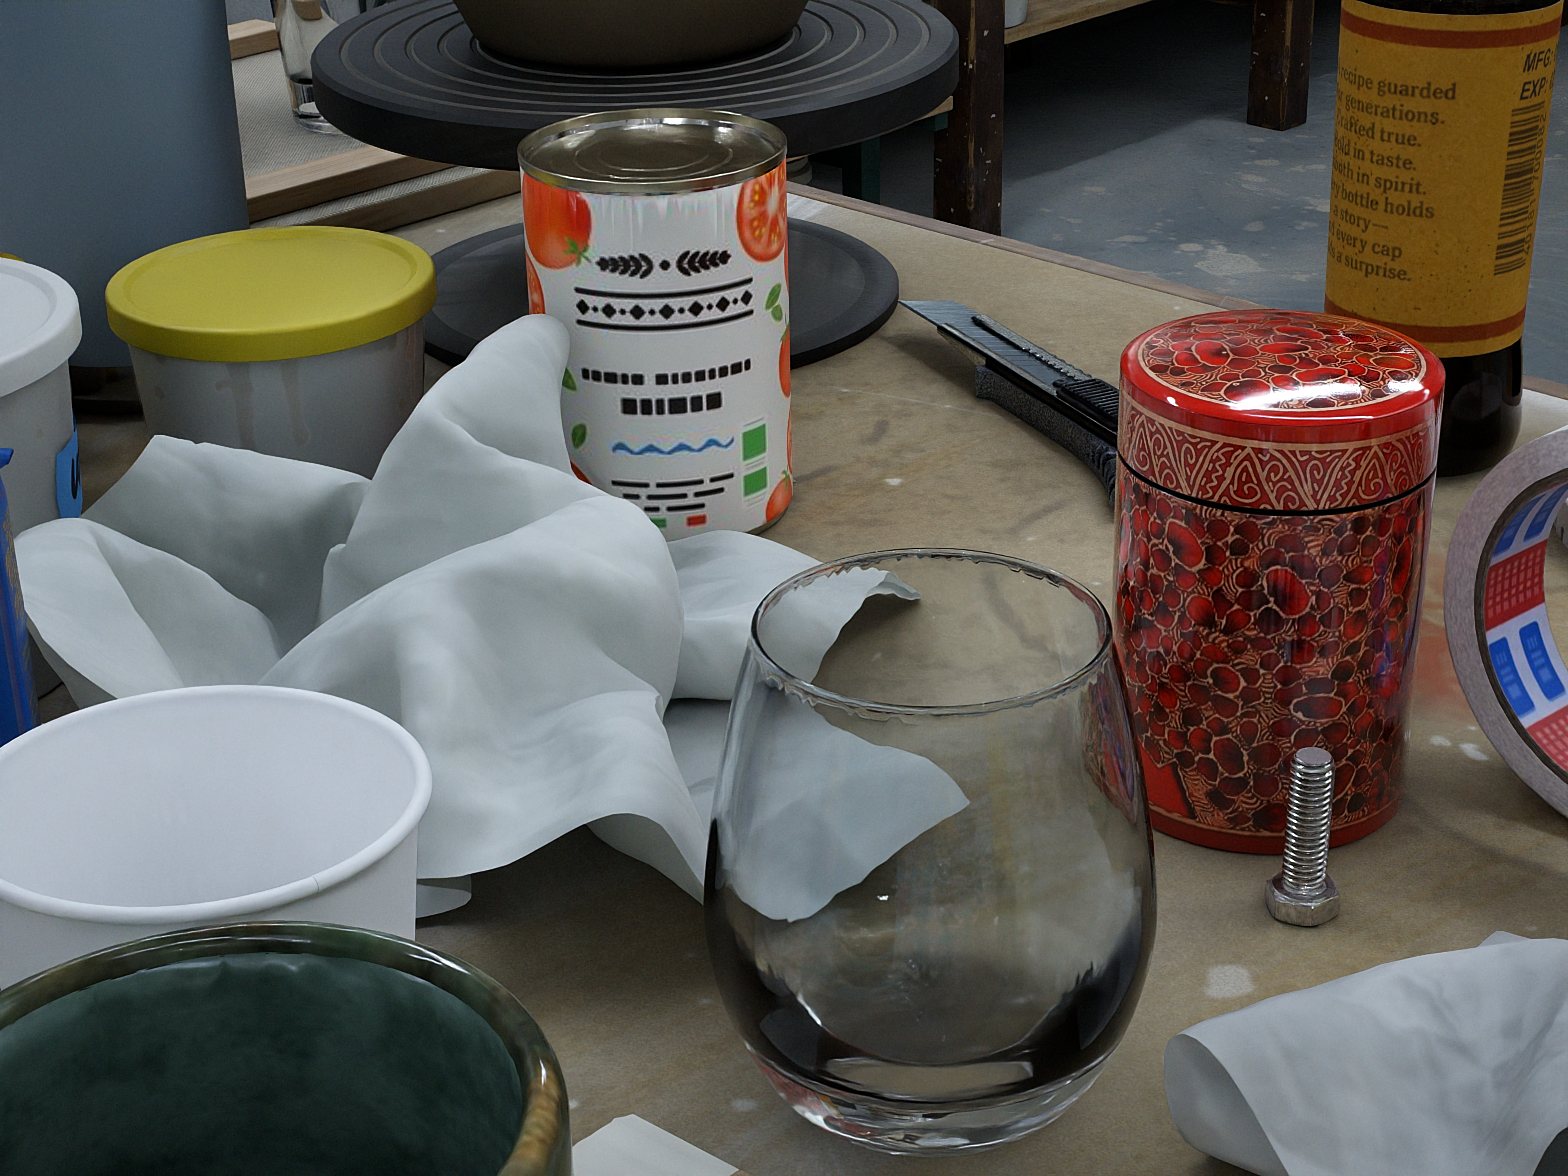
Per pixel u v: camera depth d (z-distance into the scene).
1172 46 4.359
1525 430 0.800
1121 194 3.619
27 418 0.630
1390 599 0.561
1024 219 3.526
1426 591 0.700
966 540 0.736
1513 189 0.731
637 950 0.552
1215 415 0.540
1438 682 0.652
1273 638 0.557
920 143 3.867
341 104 0.833
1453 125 0.718
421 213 1.012
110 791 0.464
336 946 0.355
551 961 0.549
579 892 0.573
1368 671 0.565
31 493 0.638
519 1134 0.315
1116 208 3.562
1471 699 0.600
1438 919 0.556
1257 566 0.550
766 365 0.722
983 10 3.296
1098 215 3.535
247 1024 0.361
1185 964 0.543
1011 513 0.752
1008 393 0.819
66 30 0.772
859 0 0.924
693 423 0.714
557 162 0.714
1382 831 0.589
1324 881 0.559
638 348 0.703
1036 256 0.962
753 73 0.835
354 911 0.416
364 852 0.412
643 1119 0.500
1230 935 0.553
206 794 0.472
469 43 0.879
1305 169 3.709
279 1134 0.370
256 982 0.359
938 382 0.847
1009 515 0.751
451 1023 0.349
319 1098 0.367
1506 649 0.596
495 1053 0.341
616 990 0.539
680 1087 0.509
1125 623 0.582
